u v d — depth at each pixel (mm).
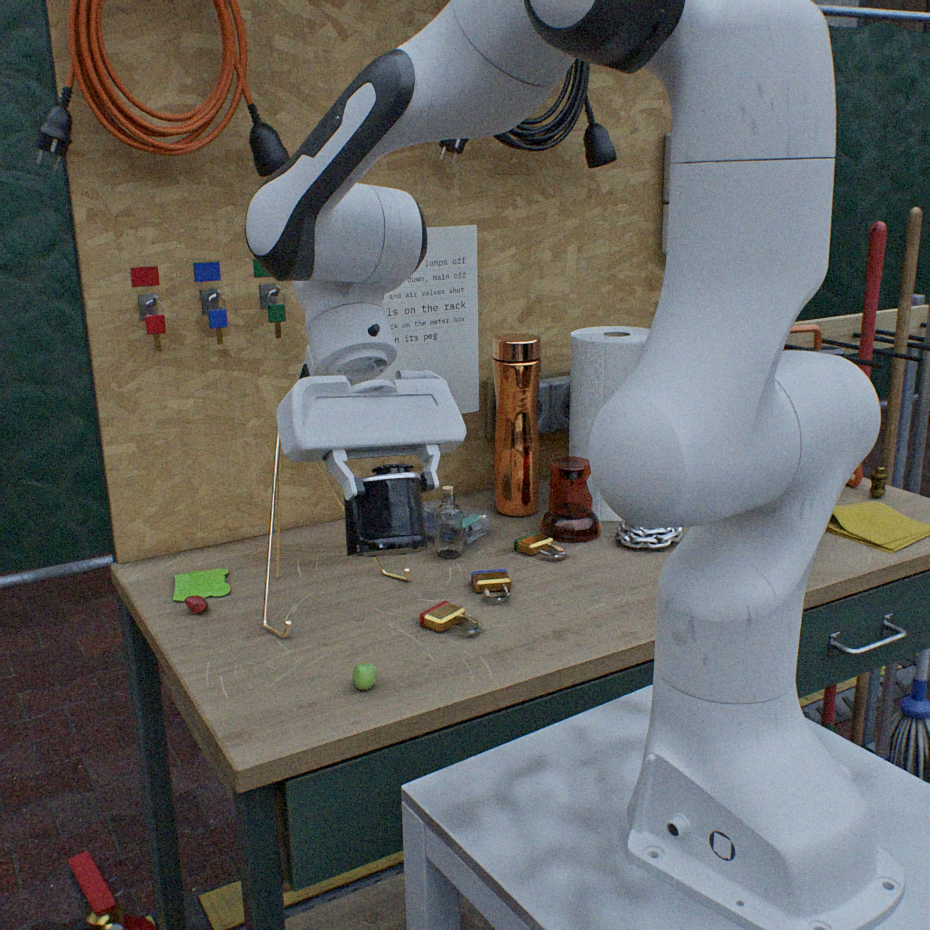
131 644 1455
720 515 698
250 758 975
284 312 1432
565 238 1683
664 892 769
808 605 1335
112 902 1384
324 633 1225
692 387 669
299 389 976
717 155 658
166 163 1337
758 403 673
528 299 1676
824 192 669
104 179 1303
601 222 1712
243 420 1479
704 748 768
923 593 1470
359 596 1324
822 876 724
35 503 3014
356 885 2029
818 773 760
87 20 1201
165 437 1427
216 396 1450
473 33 792
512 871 793
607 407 699
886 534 1487
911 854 806
